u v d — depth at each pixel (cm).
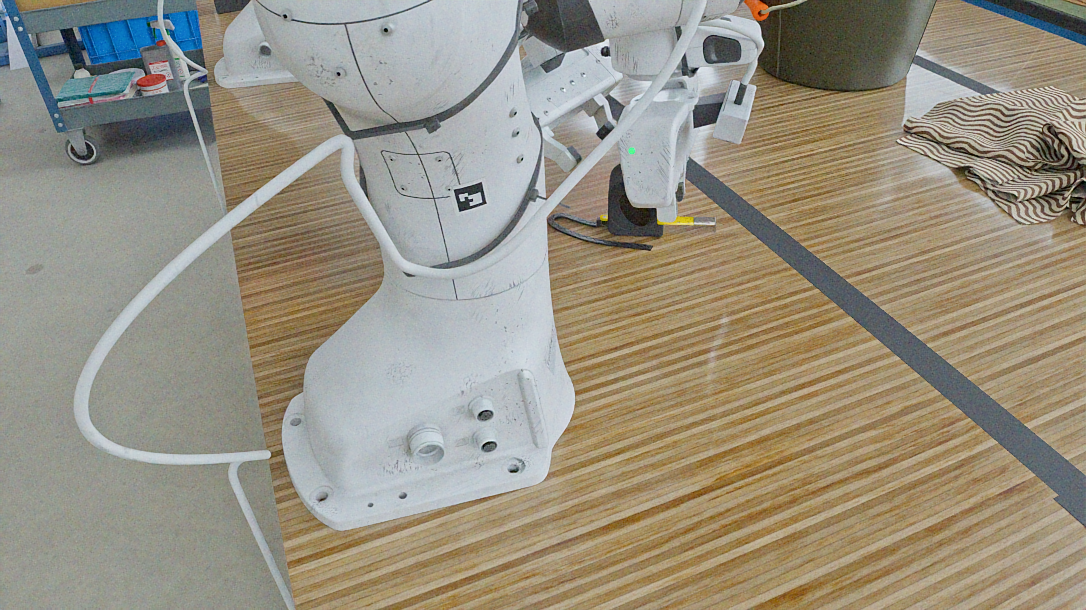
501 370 49.9
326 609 46.4
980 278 70.1
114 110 279.6
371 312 52.4
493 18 33.8
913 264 72.2
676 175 67.9
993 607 44.5
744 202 82.3
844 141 92.9
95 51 351.1
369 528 51.1
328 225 82.0
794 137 94.1
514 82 38.4
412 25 30.0
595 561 48.5
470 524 51.1
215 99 111.6
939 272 71.1
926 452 54.2
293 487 54.1
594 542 49.6
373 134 36.4
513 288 48.1
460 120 37.4
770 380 60.7
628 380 61.4
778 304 68.2
